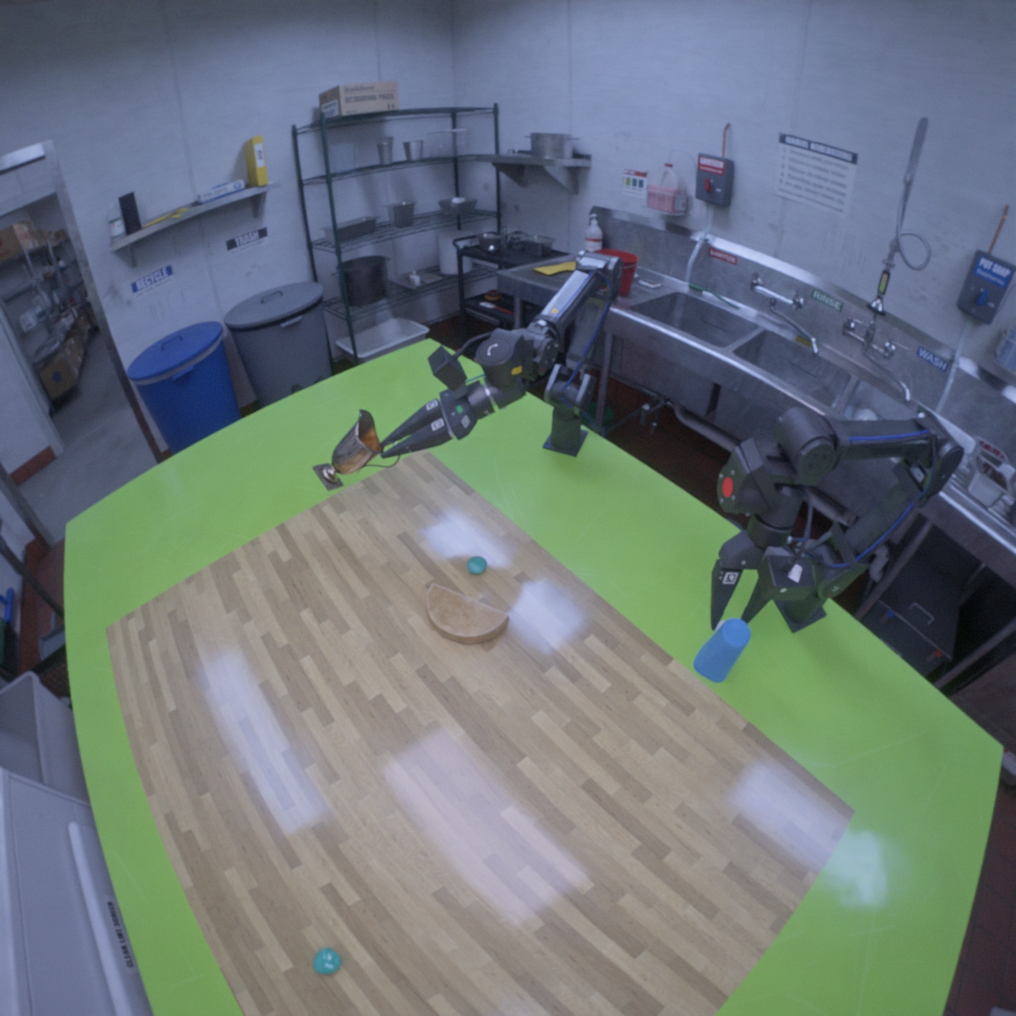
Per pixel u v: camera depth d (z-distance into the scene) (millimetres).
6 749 815
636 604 752
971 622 1159
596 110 1739
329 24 1486
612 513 903
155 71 1136
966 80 568
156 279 1849
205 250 1966
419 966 350
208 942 331
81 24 800
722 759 541
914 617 1202
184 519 922
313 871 441
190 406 1933
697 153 1535
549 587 783
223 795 505
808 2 741
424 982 333
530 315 2551
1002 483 826
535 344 736
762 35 937
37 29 710
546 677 665
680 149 1520
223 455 1085
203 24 1117
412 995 318
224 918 363
